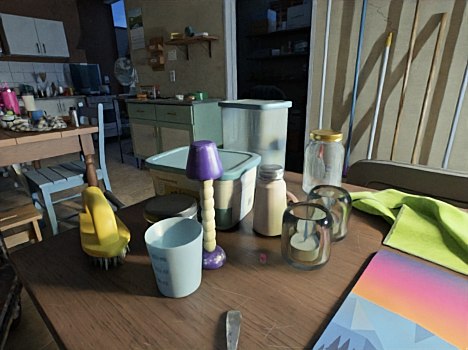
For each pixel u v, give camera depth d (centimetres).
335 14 175.3
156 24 293.3
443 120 153.3
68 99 418.8
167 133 264.2
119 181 289.7
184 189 43.6
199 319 27.1
